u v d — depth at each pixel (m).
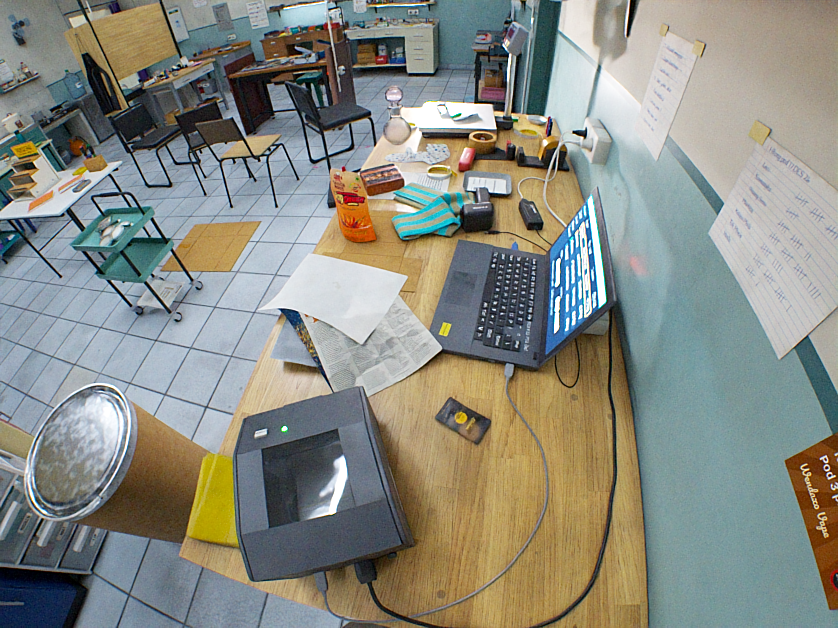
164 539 0.936
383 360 0.658
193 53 5.113
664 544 0.382
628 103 0.652
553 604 0.388
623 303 0.675
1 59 2.857
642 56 0.563
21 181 1.734
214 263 2.149
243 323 1.817
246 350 1.702
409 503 0.496
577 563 0.421
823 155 0.206
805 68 0.210
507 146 1.143
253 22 4.669
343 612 0.392
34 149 1.606
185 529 0.963
